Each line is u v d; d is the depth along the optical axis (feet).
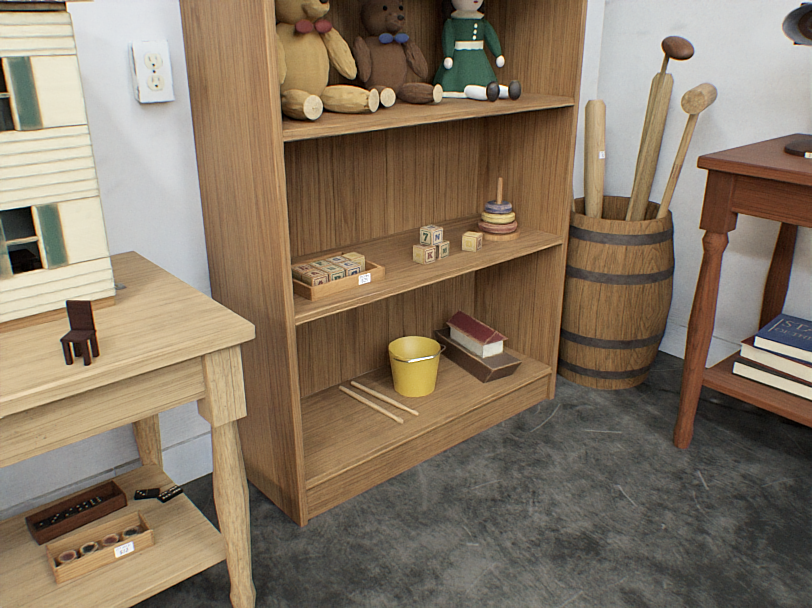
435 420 5.889
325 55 4.782
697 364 5.813
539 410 6.739
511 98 5.573
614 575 4.765
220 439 3.923
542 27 5.918
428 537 5.110
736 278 7.106
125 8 4.432
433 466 5.907
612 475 5.795
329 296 4.969
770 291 6.573
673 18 6.936
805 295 6.639
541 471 5.845
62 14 3.334
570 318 6.908
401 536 5.119
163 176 4.899
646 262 6.557
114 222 4.769
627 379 7.074
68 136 3.500
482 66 5.810
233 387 3.826
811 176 4.713
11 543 4.367
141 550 4.313
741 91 6.621
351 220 6.033
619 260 6.533
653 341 6.928
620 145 7.726
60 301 3.702
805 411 5.454
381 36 5.099
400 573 4.781
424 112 4.968
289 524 5.235
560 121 6.016
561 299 6.550
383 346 6.711
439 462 5.960
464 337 6.684
